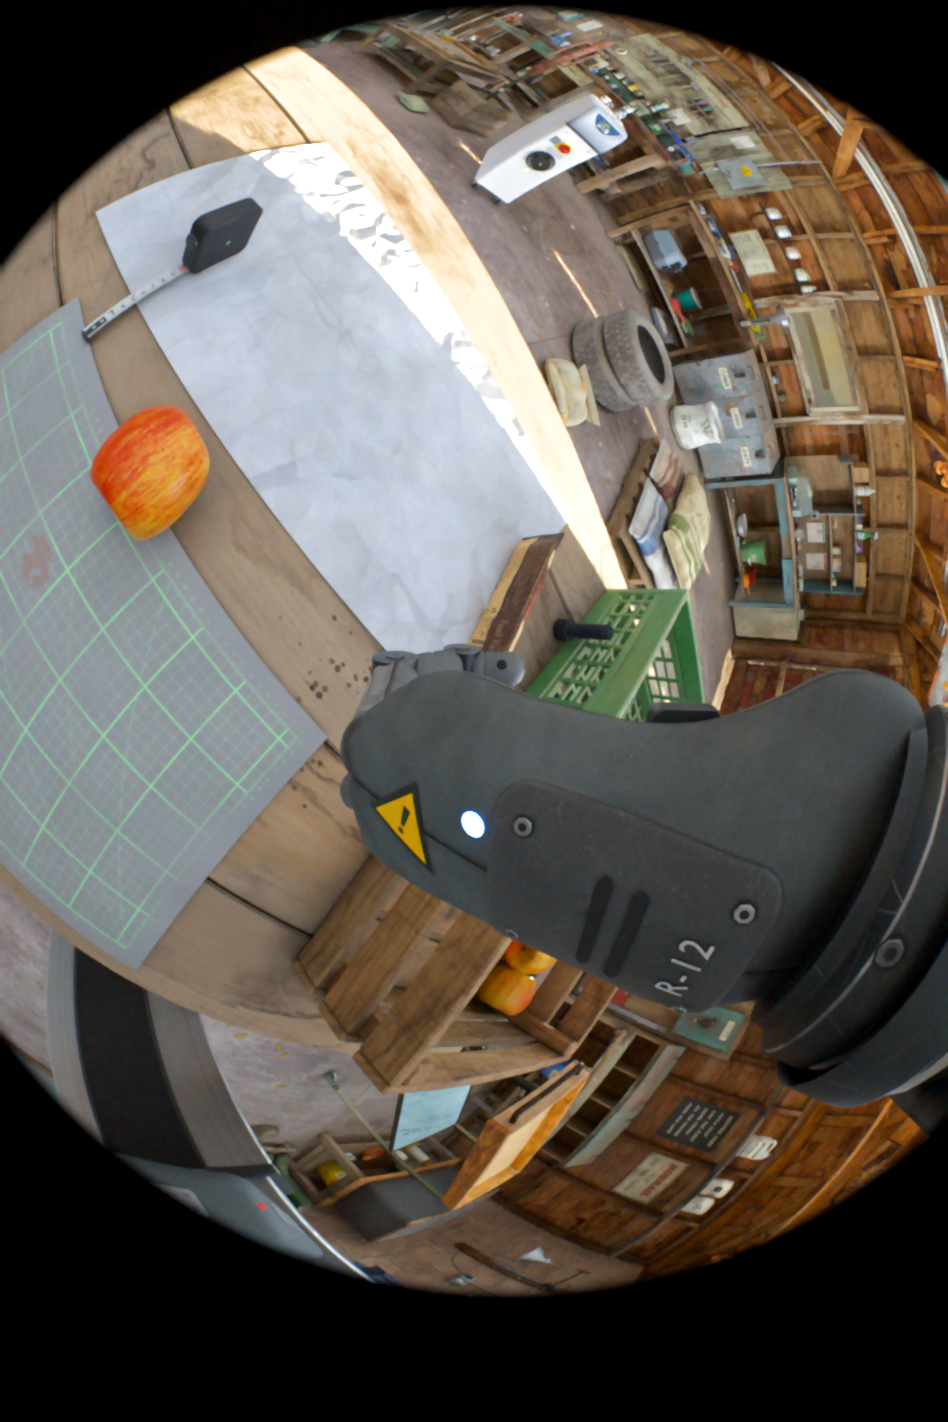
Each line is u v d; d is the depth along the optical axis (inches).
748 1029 62.46
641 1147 42.68
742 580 152.22
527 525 17.69
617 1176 34.98
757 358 103.23
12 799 3.65
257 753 9.93
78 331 3.28
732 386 97.65
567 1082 24.77
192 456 5.99
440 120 29.99
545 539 16.29
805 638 157.91
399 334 11.69
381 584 12.76
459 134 35.06
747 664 168.29
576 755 2.13
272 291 7.81
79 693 5.87
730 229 68.27
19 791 3.93
